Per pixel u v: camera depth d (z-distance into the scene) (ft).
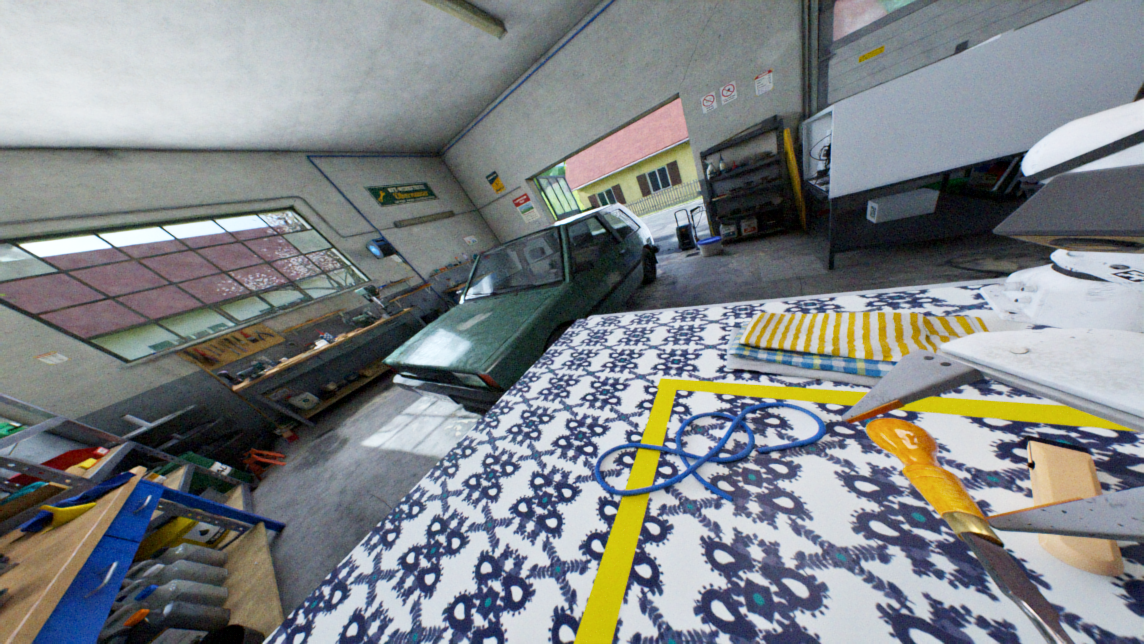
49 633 1.981
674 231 20.922
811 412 1.378
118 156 8.103
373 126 11.622
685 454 1.383
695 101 10.196
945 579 0.793
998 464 0.980
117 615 3.187
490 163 15.684
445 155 16.584
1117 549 0.703
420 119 12.410
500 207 17.694
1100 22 3.677
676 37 9.254
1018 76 4.195
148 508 3.728
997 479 0.946
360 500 5.272
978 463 1.001
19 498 3.749
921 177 5.389
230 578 4.065
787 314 2.167
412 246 14.828
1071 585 0.717
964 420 1.139
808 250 8.900
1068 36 3.829
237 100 7.953
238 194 9.932
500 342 4.820
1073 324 1.321
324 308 11.551
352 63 8.154
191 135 8.583
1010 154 4.754
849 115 5.194
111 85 6.337
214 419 8.333
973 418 1.135
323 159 12.077
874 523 0.950
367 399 10.235
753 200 11.663
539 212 16.697
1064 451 0.903
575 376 2.494
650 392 1.954
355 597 1.332
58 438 6.885
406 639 1.106
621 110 11.336
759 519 1.070
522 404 2.372
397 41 7.980
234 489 6.737
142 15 5.320
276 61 7.223
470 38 8.864
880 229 7.072
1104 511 0.377
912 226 6.603
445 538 1.456
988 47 4.135
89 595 2.327
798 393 1.530
